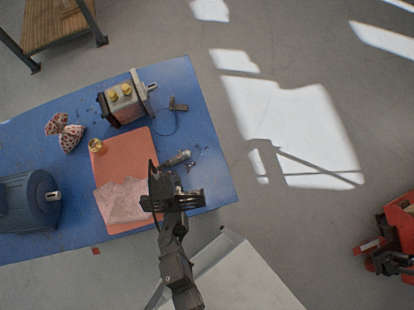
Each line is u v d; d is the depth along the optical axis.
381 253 1.101
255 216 1.372
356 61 1.654
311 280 1.278
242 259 0.651
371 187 1.415
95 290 1.251
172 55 1.626
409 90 1.610
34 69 1.587
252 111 1.527
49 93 1.556
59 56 1.636
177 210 0.508
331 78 1.605
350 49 1.682
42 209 0.504
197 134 0.686
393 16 1.827
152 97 0.713
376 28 1.763
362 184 1.419
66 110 0.703
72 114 0.699
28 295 1.218
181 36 1.669
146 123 0.693
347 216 1.370
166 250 0.423
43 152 0.669
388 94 1.591
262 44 1.661
